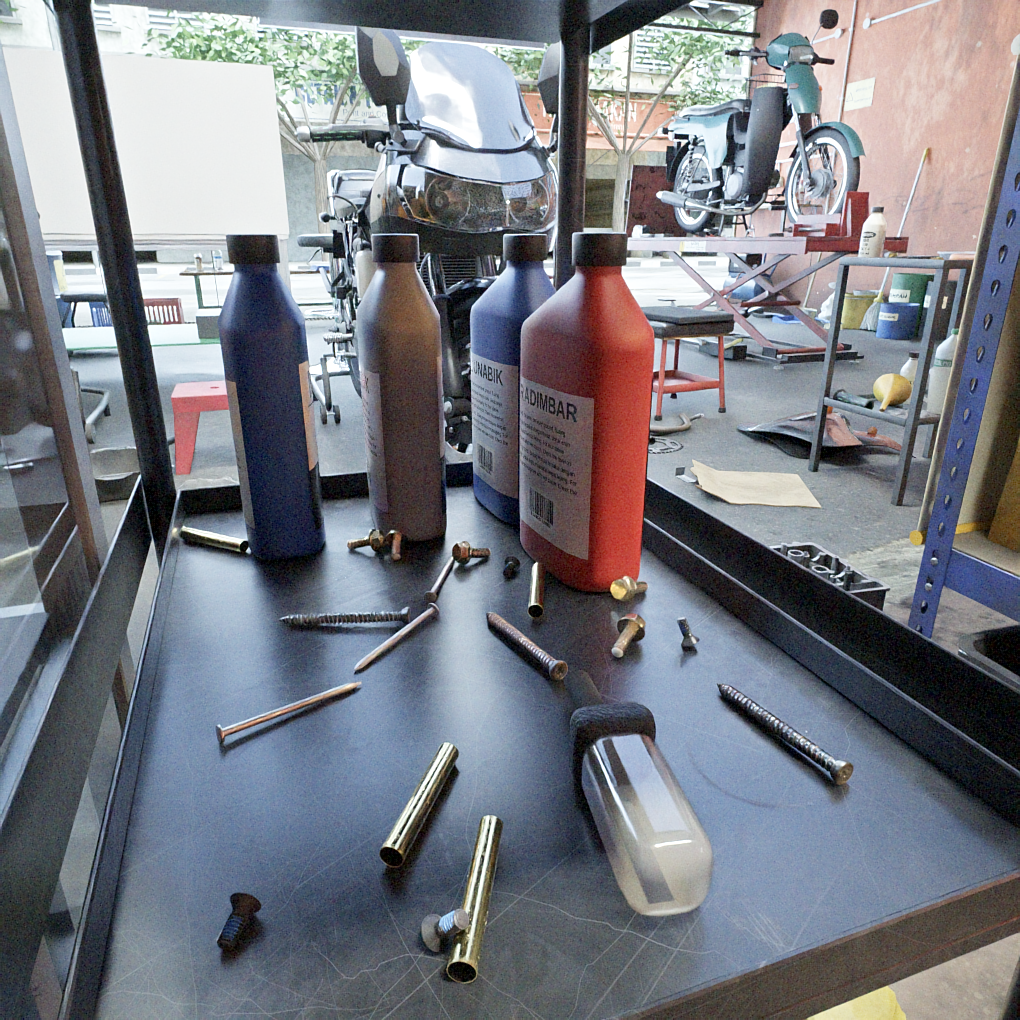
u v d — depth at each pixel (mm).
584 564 487
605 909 263
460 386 1743
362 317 535
